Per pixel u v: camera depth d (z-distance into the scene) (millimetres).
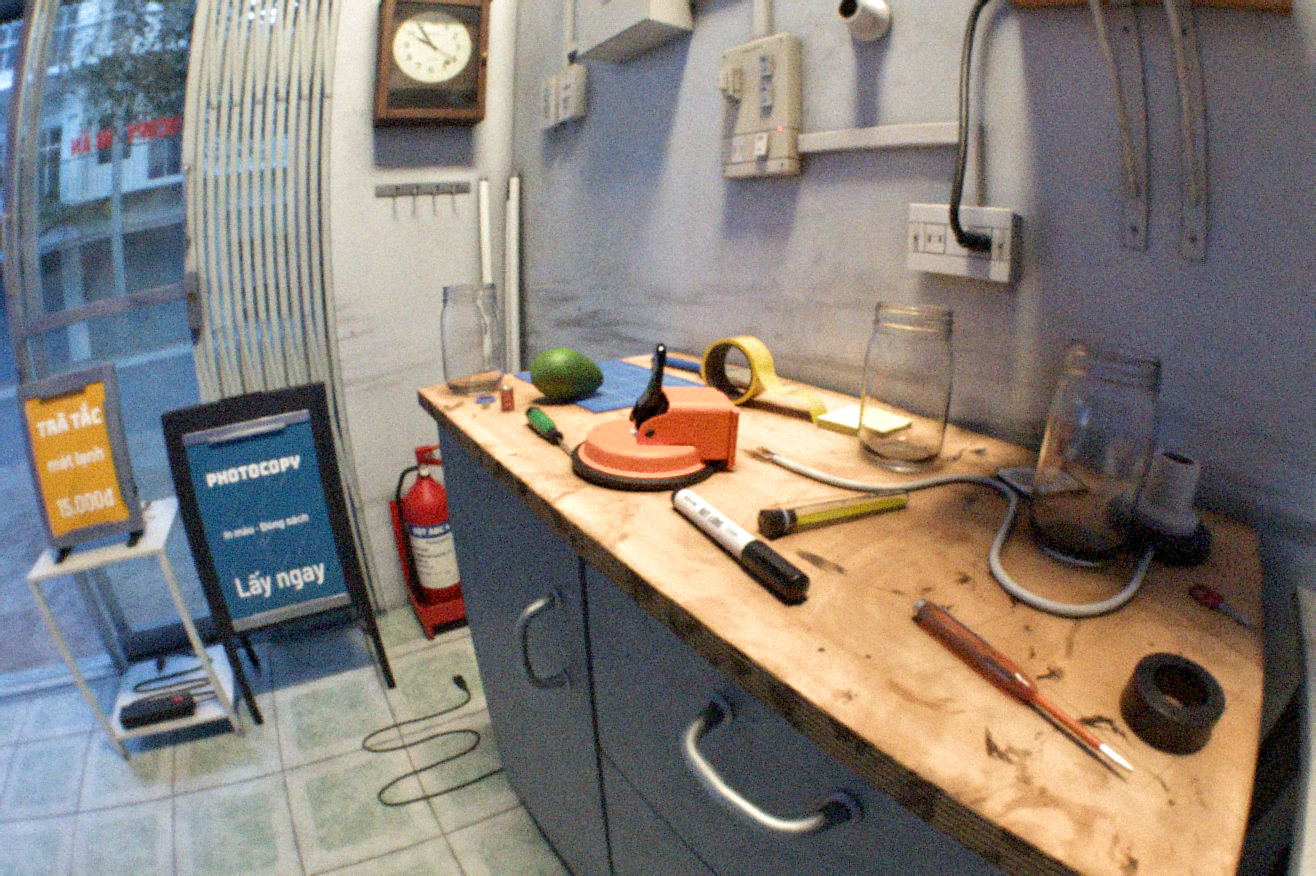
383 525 1485
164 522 915
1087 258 424
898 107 546
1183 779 134
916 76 514
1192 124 259
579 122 1100
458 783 995
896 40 516
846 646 247
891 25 514
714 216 837
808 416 606
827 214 670
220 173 969
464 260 1427
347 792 918
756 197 760
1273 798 212
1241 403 321
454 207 1365
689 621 278
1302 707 159
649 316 1028
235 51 873
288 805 846
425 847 830
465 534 722
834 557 326
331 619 1480
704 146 819
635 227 1010
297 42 962
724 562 322
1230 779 123
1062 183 423
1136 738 162
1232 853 93
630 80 930
